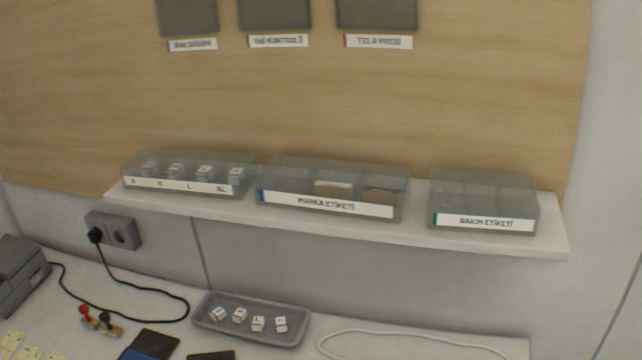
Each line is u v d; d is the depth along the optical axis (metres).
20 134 1.073
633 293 0.772
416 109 0.720
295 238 0.964
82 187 1.085
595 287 0.797
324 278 1.000
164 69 0.824
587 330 0.858
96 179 1.049
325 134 0.795
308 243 0.961
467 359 0.871
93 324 0.990
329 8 0.676
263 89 0.785
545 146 0.678
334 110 0.766
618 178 0.673
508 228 0.617
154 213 1.066
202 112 0.849
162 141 0.917
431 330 0.956
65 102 0.952
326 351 0.924
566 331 0.877
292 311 1.023
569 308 0.843
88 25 0.821
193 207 0.750
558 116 0.645
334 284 1.001
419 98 0.709
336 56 0.715
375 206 0.668
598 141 0.656
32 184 1.167
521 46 0.611
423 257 0.890
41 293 1.112
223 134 0.860
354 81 0.728
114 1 0.775
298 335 0.945
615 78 0.593
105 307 1.068
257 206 0.740
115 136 0.953
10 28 0.891
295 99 0.777
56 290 1.124
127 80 0.864
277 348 0.946
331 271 0.983
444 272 0.893
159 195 0.793
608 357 0.878
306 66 0.739
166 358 0.914
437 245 0.637
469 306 0.920
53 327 0.997
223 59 0.777
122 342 0.964
